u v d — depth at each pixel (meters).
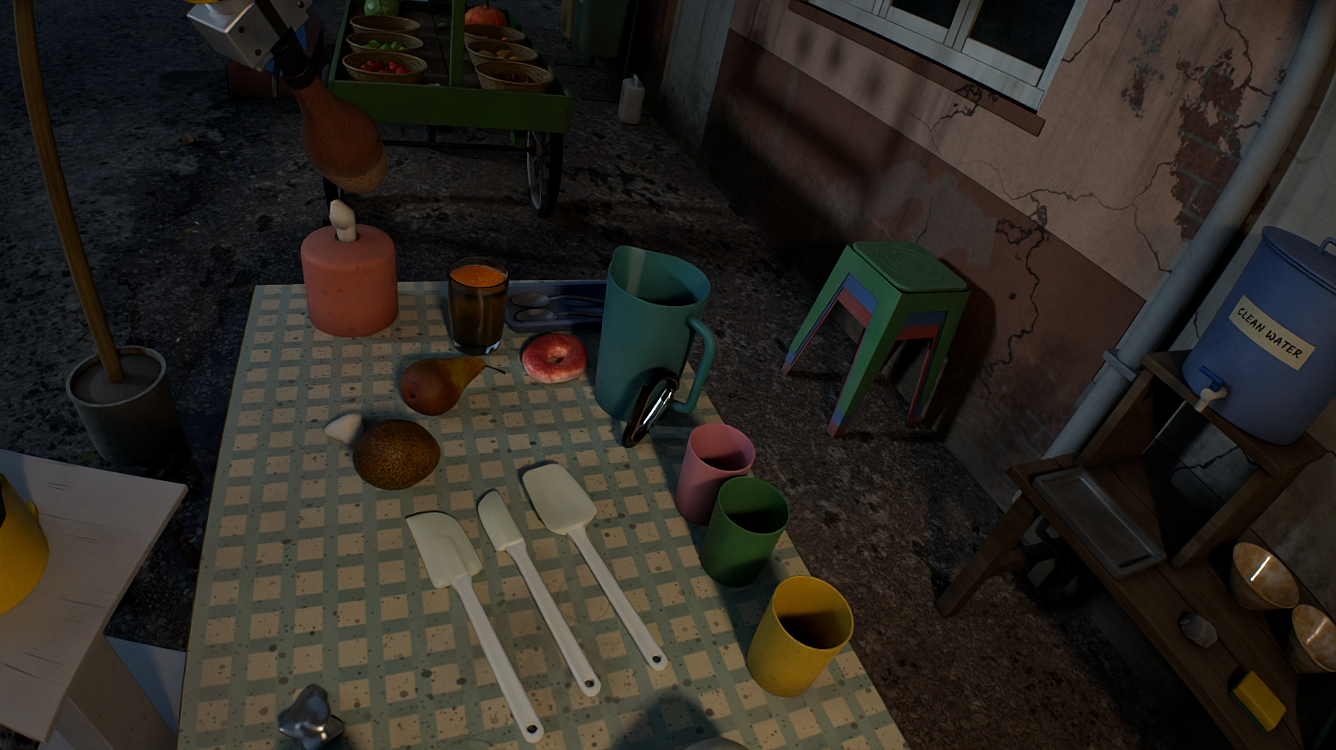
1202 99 1.313
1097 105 1.557
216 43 0.536
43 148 1.047
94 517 0.698
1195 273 1.313
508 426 0.794
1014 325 1.846
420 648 0.558
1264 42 1.164
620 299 0.739
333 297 0.823
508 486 0.721
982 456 1.977
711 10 3.578
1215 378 1.046
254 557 0.589
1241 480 1.289
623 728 0.539
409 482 0.661
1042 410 1.773
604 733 0.532
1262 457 1.021
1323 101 1.067
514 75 2.187
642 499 0.744
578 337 0.966
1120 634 1.558
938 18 2.124
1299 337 0.950
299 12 0.560
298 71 0.609
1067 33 1.680
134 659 1.092
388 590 0.595
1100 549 1.163
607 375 0.813
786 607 0.611
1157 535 1.257
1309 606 1.061
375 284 0.839
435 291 0.987
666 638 0.614
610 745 0.525
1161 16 1.373
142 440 1.416
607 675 0.574
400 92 1.891
